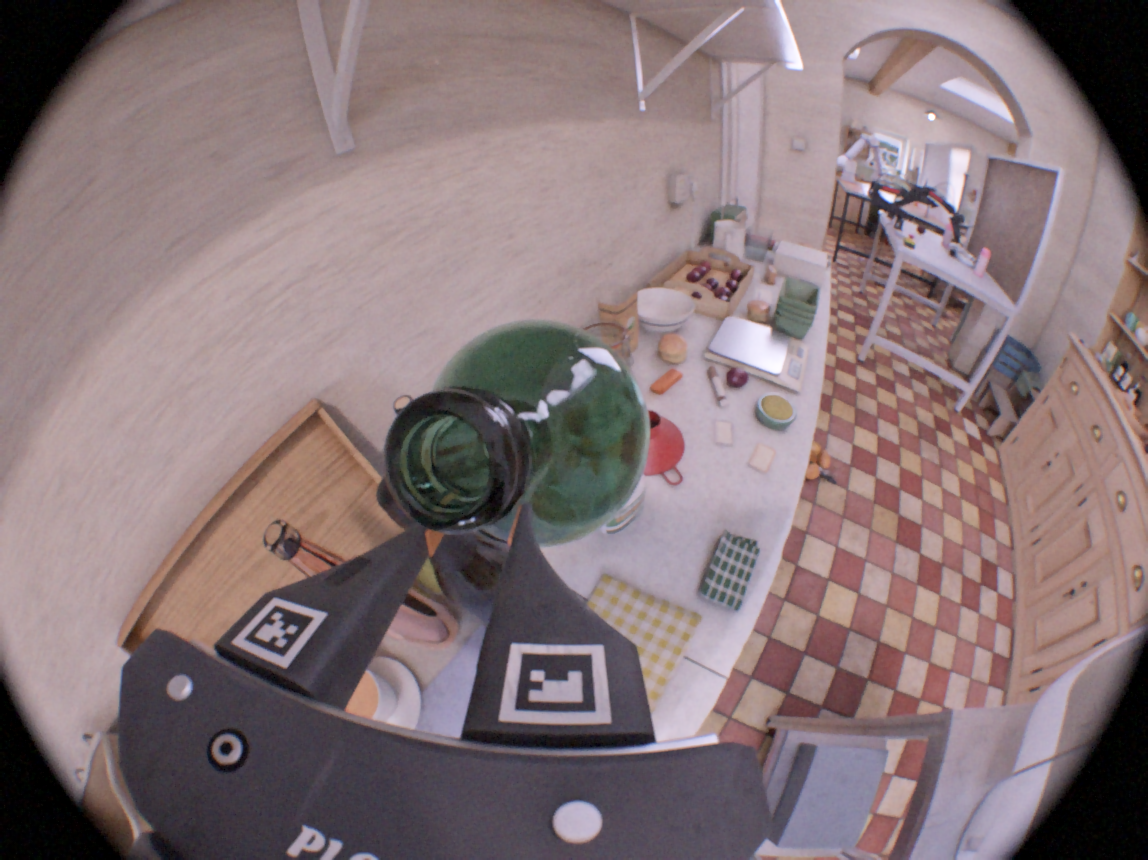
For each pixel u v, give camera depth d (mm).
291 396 333
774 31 374
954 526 960
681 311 843
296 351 320
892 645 768
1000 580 685
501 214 480
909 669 678
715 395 670
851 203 3447
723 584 413
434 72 271
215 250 196
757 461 551
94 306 99
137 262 128
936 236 1470
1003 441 1123
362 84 220
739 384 655
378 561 86
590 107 500
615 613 422
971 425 1273
